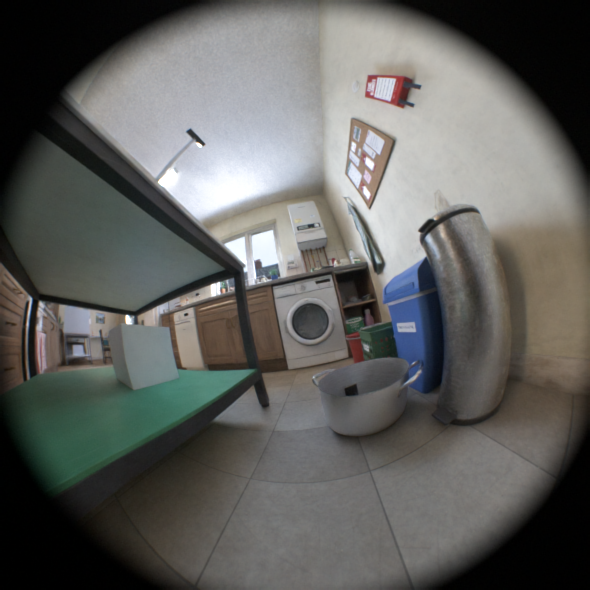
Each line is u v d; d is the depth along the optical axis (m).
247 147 1.073
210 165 1.152
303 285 1.596
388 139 0.324
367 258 1.522
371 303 1.658
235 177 1.584
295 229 2.009
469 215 0.117
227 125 0.579
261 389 0.752
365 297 1.654
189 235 0.402
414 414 0.309
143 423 0.100
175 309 1.708
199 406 0.281
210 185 1.540
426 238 0.284
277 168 1.623
